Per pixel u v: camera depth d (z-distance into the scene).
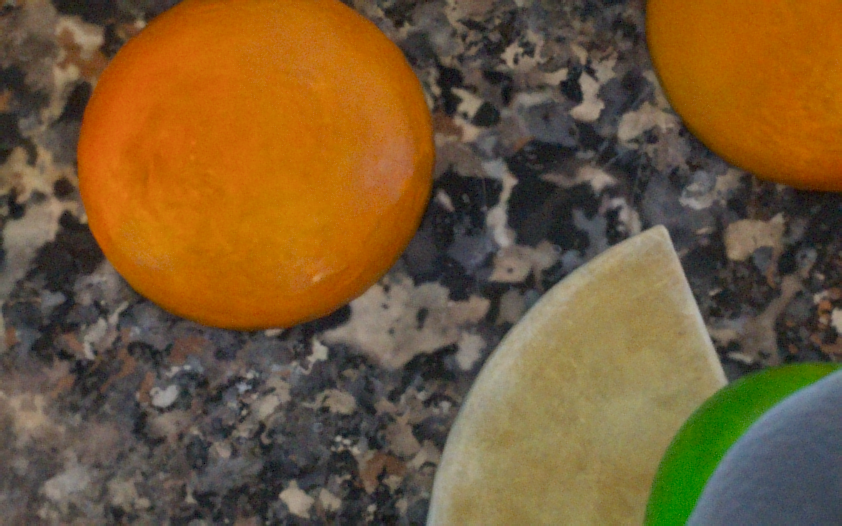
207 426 0.426
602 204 0.430
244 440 0.424
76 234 0.437
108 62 0.445
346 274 0.422
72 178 0.440
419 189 0.427
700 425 0.349
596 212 0.430
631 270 0.396
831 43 0.416
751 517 0.216
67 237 0.437
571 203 0.431
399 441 0.422
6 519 0.424
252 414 0.426
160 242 0.422
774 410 0.230
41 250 0.437
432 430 0.422
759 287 0.424
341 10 0.435
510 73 0.438
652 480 0.387
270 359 0.428
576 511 0.388
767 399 0.344
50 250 0.437
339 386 0.425
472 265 0.429
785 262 0.424
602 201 0.430
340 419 0.424
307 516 0.420
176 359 0.429
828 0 0.417
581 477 0.389
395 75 0.430
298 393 0.426
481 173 0.433
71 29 0.447
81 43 0.447
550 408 0.392
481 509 0.390
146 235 0.423
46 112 0.444
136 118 0.426
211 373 0.428
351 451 0.422
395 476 0.420
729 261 0.425
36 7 0.449
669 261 0.395
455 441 0.395
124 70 0.433
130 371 0.429
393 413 0.423
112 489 0.424
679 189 0.429
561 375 0.393
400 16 0.443
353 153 0.421
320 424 0.424
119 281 0.434
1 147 0.443
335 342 0.428
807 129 0.417
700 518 0.222
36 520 0.424
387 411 0.424
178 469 0.424
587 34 0.439
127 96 0.429
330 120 0.421
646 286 0.395
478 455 0.393
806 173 0.422
